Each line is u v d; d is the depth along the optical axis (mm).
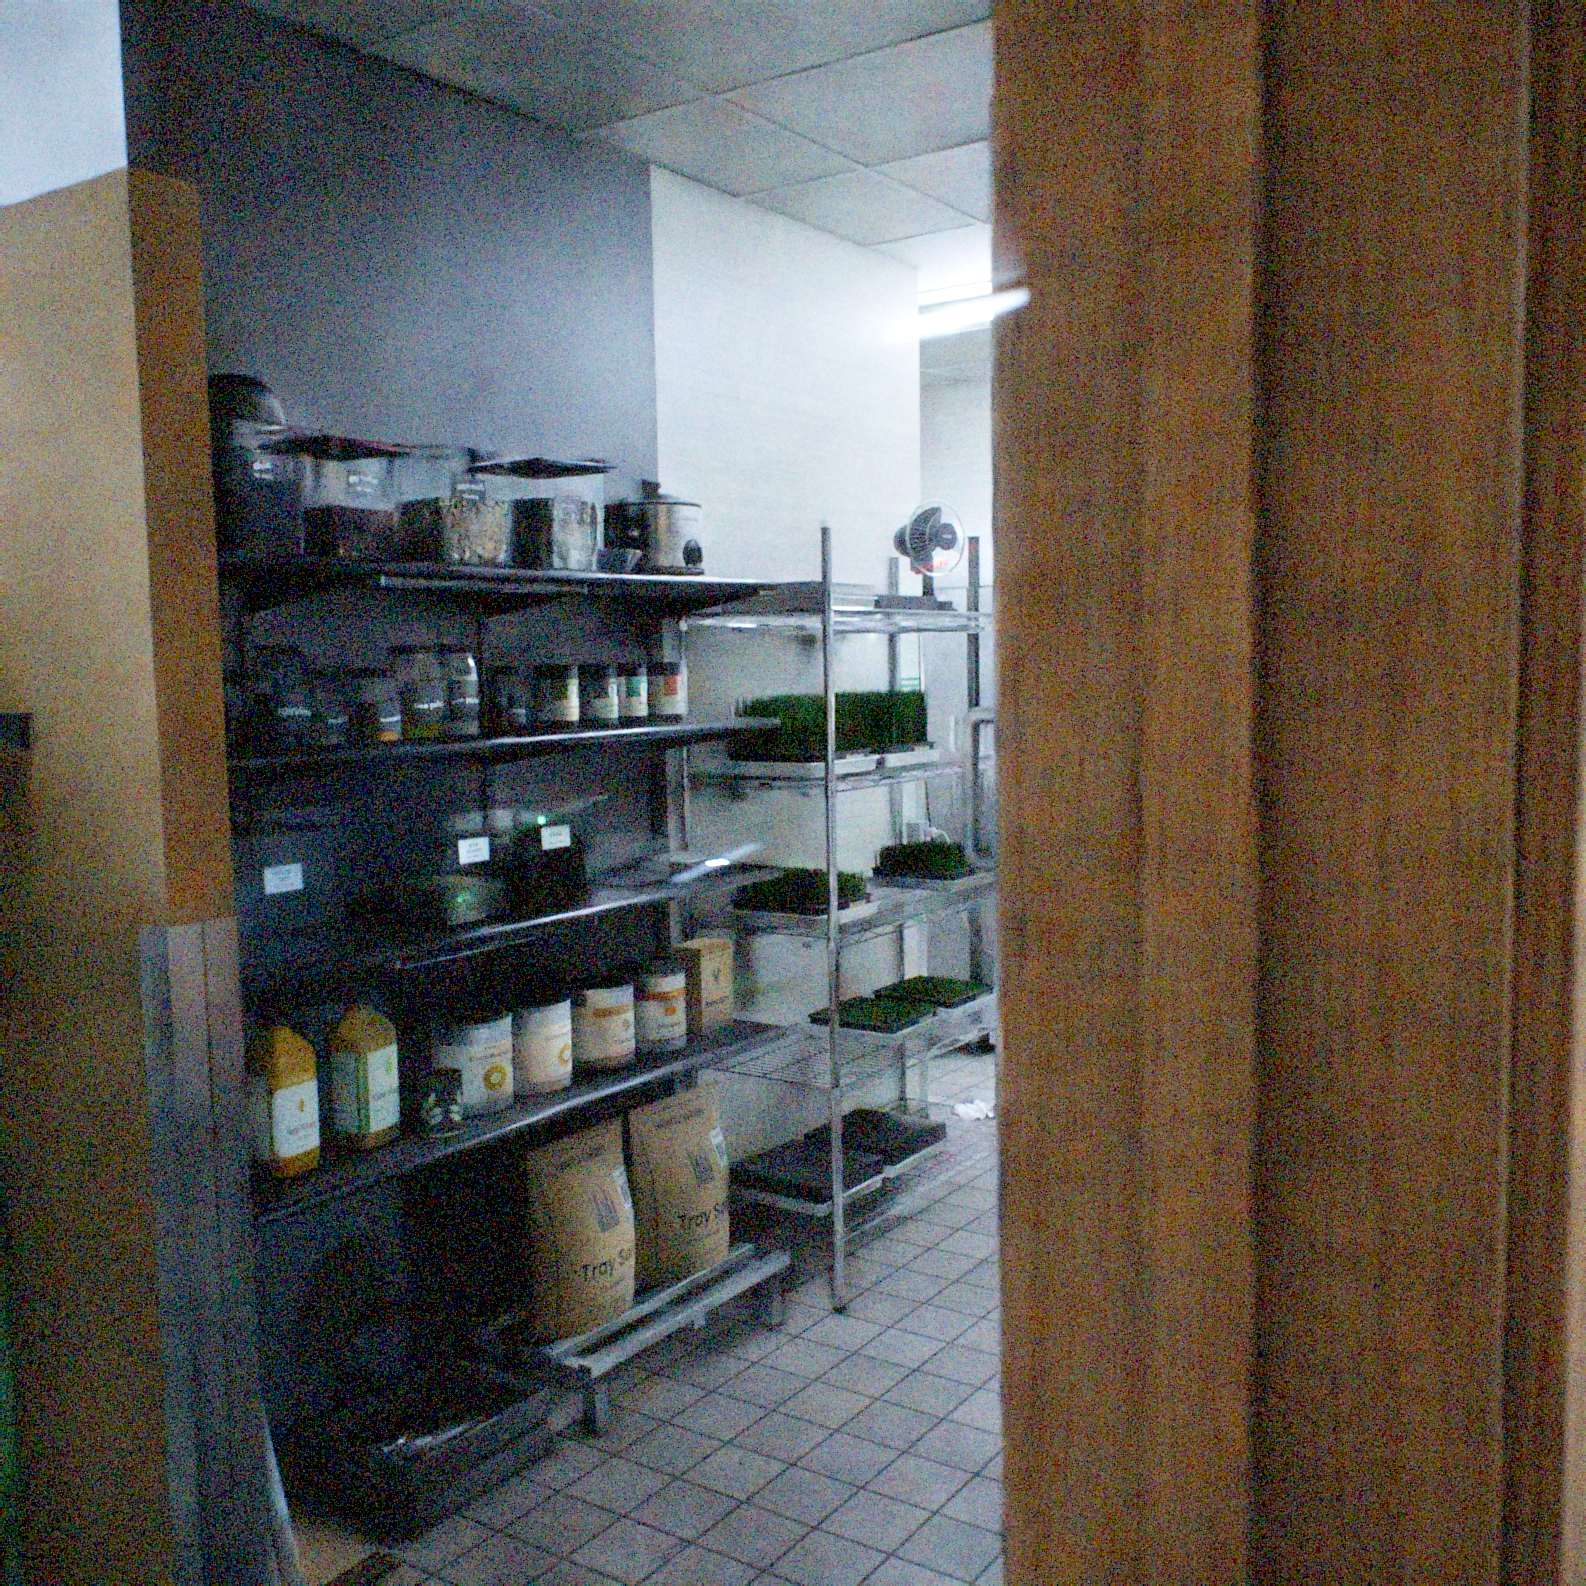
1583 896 411
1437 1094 424
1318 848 437
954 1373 3389
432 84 3143
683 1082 3930
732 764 3836
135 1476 1710
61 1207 1752
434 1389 3176
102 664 1620
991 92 3281
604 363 3597
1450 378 408
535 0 2783
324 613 2964
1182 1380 462
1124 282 456
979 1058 6036
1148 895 455
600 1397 3141
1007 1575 521
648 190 3706
